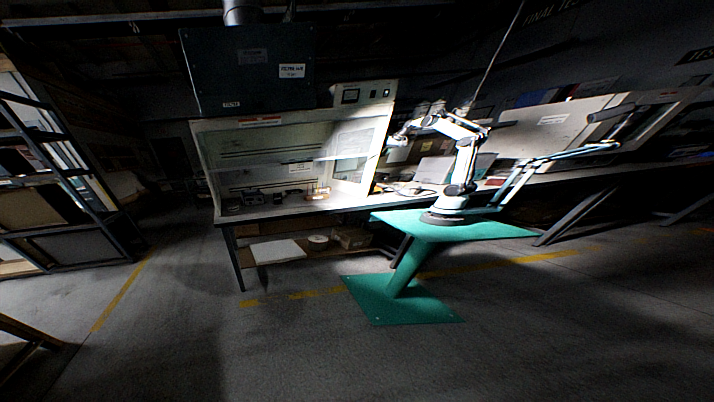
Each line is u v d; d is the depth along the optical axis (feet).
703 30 7.442
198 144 2.814
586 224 6.671
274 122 2.764
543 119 4.132
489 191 3.766
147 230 10.525
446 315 3.835
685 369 2.717
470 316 3.809
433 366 3.054
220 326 4.158
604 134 3.588
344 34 12.265
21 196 5.294
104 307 5.075
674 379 2.628
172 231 9.998
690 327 3.229
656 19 8.149
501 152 4.868
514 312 3.799
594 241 5.716
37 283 6.508
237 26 2.140
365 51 14.010
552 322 3.536
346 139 4.212
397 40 13.512
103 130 11.351
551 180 3.871
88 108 10.428
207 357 3.544
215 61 2.301
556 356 3.020
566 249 5.490
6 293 6.126
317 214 3.536
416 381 2.889
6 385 3.418
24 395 3.234
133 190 13.293
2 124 4.277
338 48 13.694
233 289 5.253
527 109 4.310
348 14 6.948
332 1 9.318
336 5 6.575
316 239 5.691
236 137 4.179
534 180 3.989
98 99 11.587
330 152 4.692
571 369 2.844
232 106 2.509
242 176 4.766
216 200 3.560
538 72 11.315
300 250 5.667
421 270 5.242
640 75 8.696
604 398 2.518
